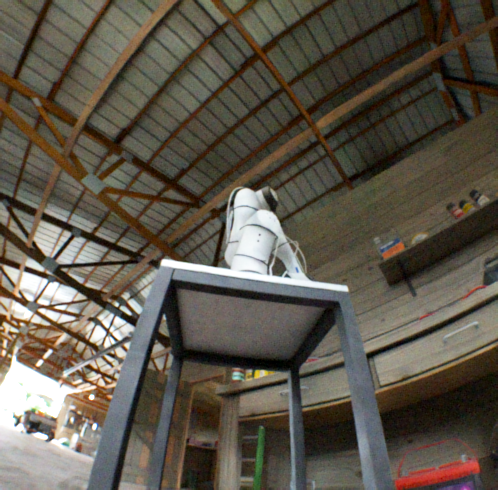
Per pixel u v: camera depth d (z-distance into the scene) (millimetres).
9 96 2037
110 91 2601
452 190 1435
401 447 818
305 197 4674
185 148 3681
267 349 654
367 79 3120
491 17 1365
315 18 2325
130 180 3914
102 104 2709
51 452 3293
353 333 404
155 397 3788
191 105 3104
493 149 1327
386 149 3904
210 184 4425
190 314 542
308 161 4344
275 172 4382
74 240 4756
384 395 695
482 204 1066
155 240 3090
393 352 702
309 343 576
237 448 838
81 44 1937
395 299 1314
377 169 4099
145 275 6509
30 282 5583
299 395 627
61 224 4034
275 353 671
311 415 843
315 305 465
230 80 2841
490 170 1274
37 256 3384
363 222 1878
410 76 3079
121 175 3778
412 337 682
